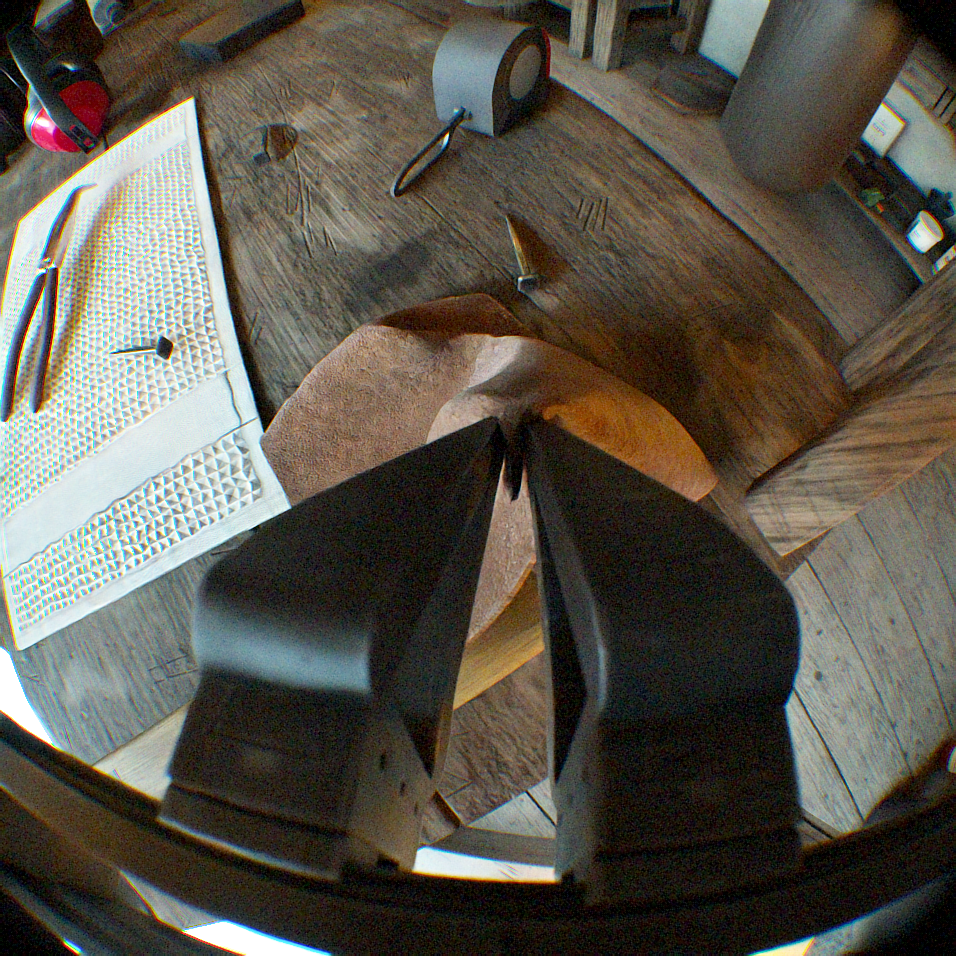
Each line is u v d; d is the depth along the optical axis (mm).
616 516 57
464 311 207
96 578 195
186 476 203
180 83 296
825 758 854
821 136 53
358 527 56
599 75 1372
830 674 904
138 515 201
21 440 218
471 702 178
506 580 118
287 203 238
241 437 205
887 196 916
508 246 220
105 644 190
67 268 246
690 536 50
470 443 87
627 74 1372
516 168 232
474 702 177
